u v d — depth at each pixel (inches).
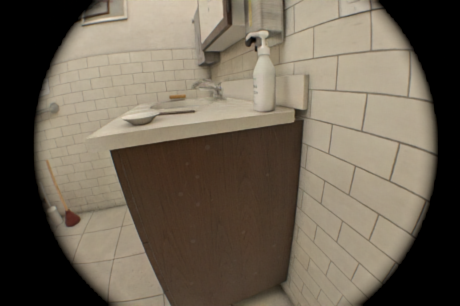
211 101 33.04
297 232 23.97
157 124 15.12
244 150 17.79
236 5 21.61
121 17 41.83
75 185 50.38
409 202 10.11
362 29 11.24
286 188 21.49
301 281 24.44
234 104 26.20
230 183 18.39
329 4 13.20
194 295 21.99
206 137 15.97
